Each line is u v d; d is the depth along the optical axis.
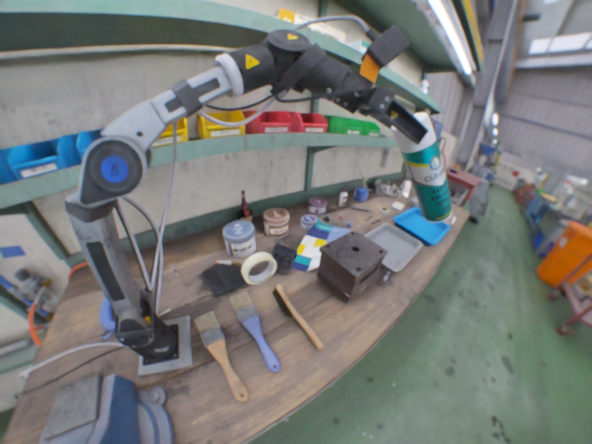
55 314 0.265
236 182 0.687
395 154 1.293
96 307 0.326
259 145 0.442
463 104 2.227
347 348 0.358
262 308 0.437
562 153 4.227
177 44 0.317
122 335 0.185
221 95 0.171
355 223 0.820
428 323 1.191
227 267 0.536
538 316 1.058
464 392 0.709
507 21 1.189
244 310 0.410
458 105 2.266
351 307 0.455
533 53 3.357
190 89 0.145
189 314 0.388
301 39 0.174
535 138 5.018
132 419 0.149
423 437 0.554
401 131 0.201
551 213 1.918
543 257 1.914
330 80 0.192
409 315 1.270
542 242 1.885
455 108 2.218
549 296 1.209
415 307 1.333
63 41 0.155
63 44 0.162
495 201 4.324
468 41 0.516
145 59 0.306
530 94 4.508
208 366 0.293
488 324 1.098
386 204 1.028
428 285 1.538
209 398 0.240
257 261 0.455
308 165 0.835
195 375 0.271
